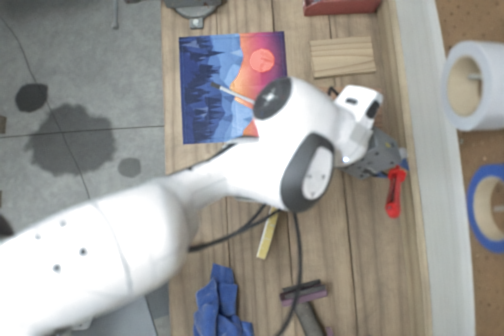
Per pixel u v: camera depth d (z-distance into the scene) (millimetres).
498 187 539
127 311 955
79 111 1900
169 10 1016
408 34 878
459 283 712
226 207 955
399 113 913
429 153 815
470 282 671
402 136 903
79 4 1977
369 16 1019
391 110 963
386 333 913
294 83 489
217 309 852
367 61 982
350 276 930
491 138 553
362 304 922
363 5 975
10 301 305
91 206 368
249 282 926
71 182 1854
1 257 317
